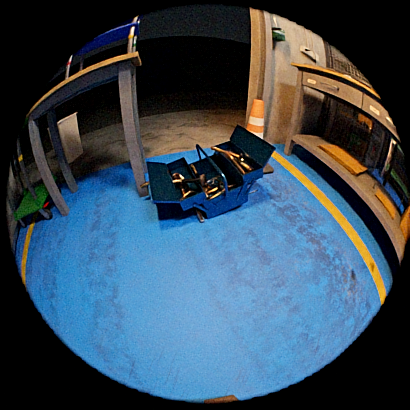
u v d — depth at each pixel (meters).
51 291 0.345
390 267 0.380
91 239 0.601
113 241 0.609
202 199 0.632
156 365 0.265
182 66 5.396
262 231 0.679
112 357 0.241
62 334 0.202
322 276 0.496
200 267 0.557
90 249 0.562
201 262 0.572
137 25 0.241
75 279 0.440
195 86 6.369
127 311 0.403
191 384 0.214
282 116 1.229
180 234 0.661
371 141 0.808
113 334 0.321
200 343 0.349
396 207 0.530
